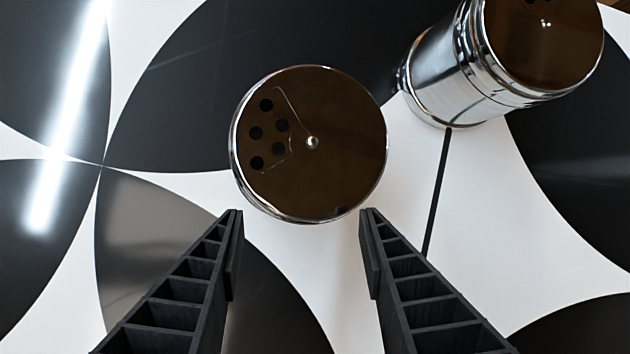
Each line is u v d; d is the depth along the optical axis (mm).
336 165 174
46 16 259
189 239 264
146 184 263
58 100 258
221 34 271
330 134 174
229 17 272
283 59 275
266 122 172
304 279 271
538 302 289
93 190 259
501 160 289
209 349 104
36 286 253
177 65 267
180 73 267
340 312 273
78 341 254
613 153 300
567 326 291
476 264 285
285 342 269
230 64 271
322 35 278
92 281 257
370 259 130
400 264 125
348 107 175
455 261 283
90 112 260
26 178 254
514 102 202
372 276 126
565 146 296
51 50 259
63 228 256
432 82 239
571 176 295
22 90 256
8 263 251
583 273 294
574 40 189
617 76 303
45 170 256
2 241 251
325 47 278
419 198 282
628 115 303
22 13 257
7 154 253
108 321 257
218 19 271
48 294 253
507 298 286
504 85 191
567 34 188
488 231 287
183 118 266
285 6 276
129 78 264
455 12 211
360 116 176
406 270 127
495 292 286
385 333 118
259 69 273
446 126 269
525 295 288
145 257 261
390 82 282
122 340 99
